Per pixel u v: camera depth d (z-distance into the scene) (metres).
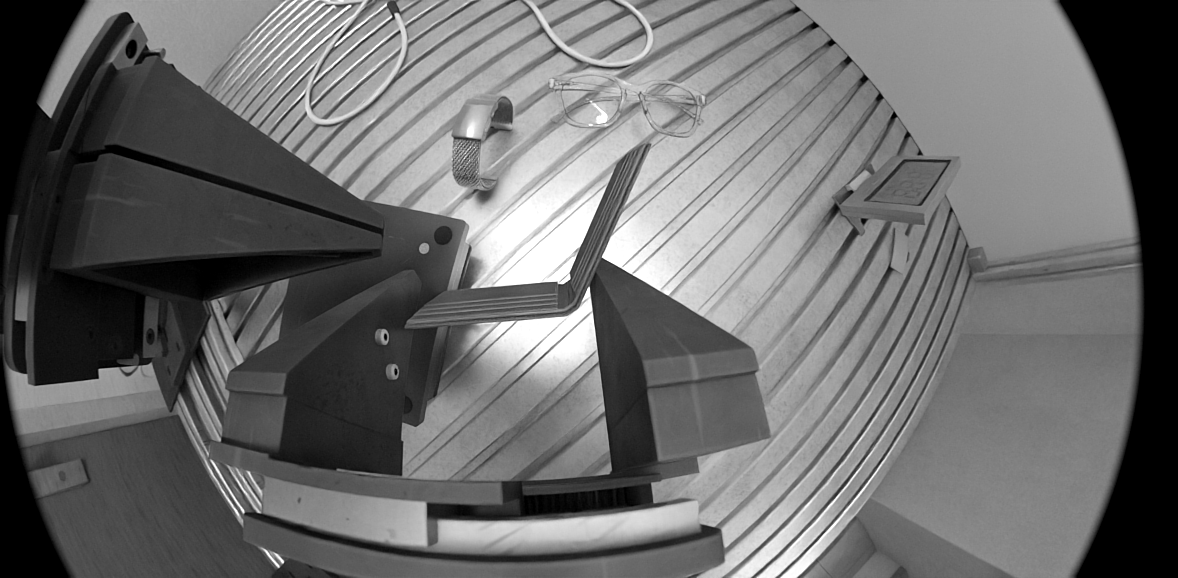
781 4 0.274
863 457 0.256
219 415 0.215
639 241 0.255
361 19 0.262
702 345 0.066
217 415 0.212
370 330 0.099
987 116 0.143
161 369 0.202
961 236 0.267
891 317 0.258
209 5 0.173
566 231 0.254
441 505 0.053
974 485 0.290
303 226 0.073
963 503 0.291
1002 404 0.321
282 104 0.256
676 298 0.253
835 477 0.249
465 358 0.260
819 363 0.254
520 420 0.259
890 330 0.257
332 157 0.254
